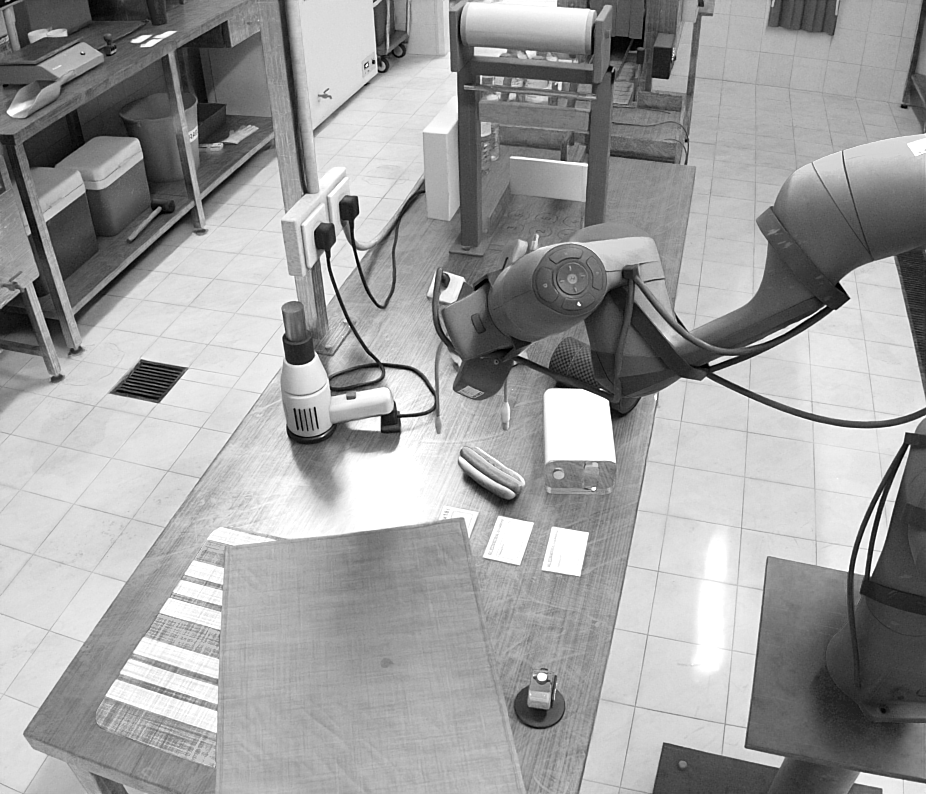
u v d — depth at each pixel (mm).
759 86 5184
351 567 1255
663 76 2827
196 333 3175
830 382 2858
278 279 3459
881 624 1051
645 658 2043
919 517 904
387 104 4984
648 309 894
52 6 3248
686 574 2241
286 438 1485
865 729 1080
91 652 1141
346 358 1663
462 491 1377
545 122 1725
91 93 2859
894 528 1031
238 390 2901
